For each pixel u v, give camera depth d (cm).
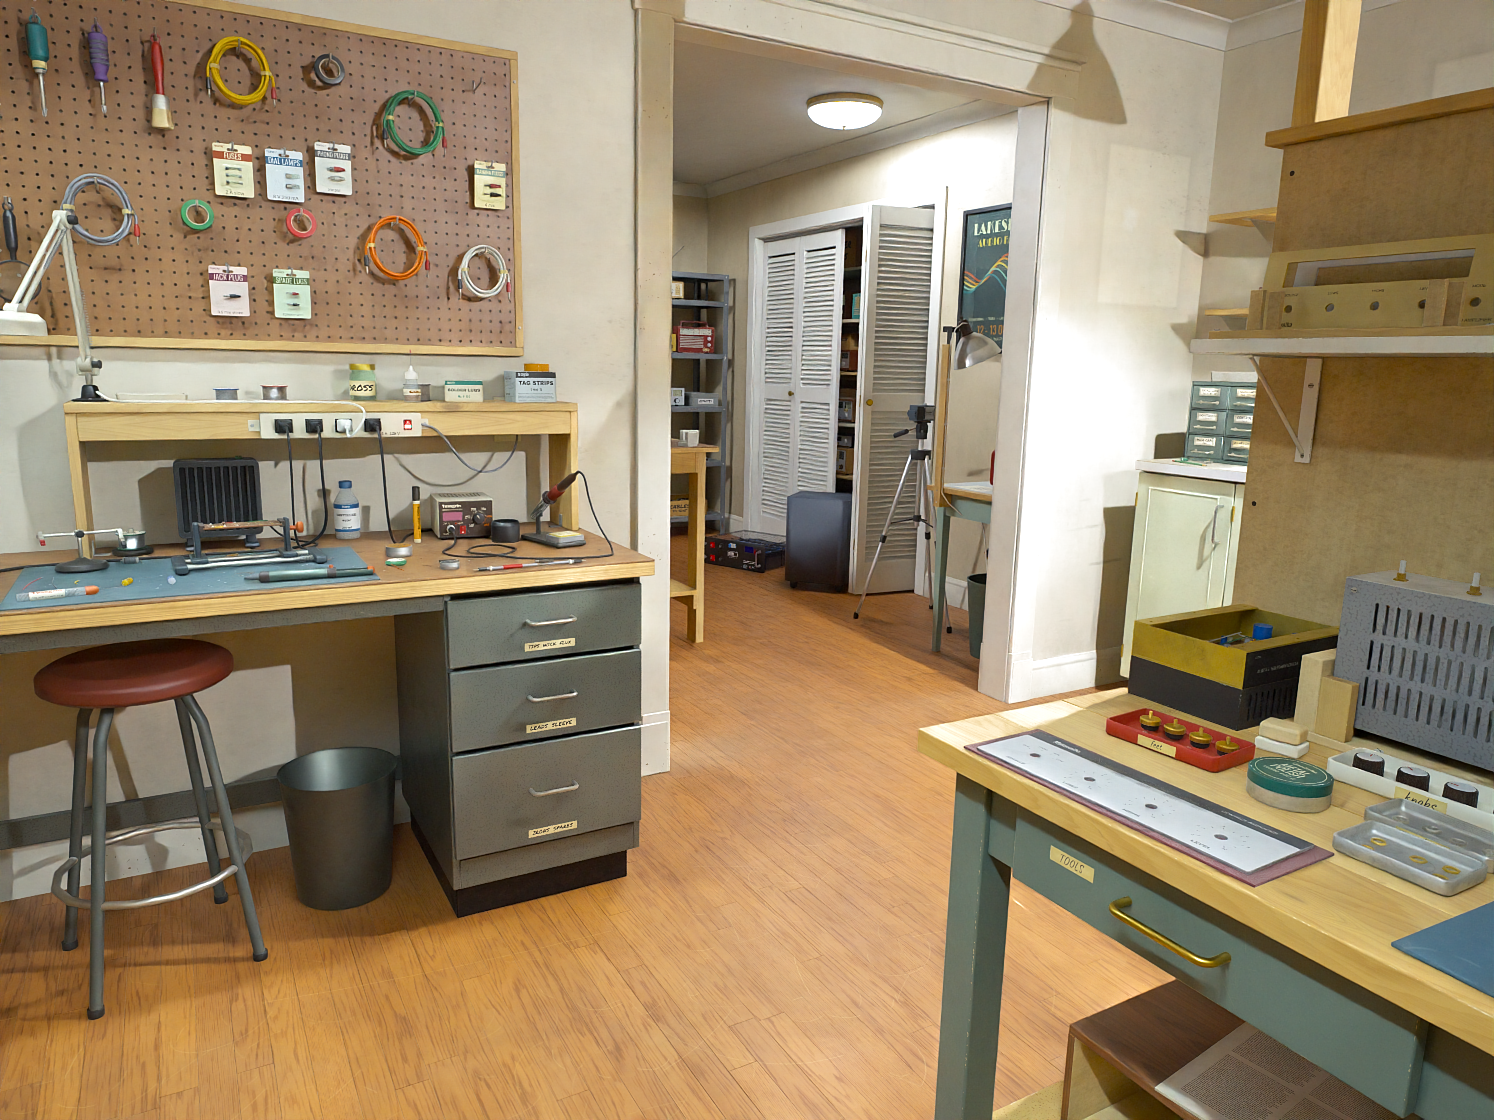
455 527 236.9
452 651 202.4
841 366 657.8
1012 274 349.6
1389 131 132.5
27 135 200.8
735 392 703.3
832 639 449.7
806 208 610.0
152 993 191.4
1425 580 119.0
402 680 247.1
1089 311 356.6
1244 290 367.6
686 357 678.9
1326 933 81.4
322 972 199.0
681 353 676.7
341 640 249.5
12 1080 167.9
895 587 542.6
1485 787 105.7
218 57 210.7
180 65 211.2
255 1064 172.9
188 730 208.5
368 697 255.2
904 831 264.9
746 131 542.2
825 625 473.6
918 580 540.7
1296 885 88.8
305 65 222.5
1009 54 315.9
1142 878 99.4
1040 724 127.8
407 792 252.6
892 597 534.3
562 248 259.8
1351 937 80.7
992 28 314.7
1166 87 356.2
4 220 197.3
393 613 196.6
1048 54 323.4
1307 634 133.7
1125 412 374.7
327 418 217.8
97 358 204.2
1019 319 348.3
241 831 212.6
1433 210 128.7
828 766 306.9
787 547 544.4
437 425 232.4
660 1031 183.6
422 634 221.8
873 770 304.6
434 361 249.0
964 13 308.5
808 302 627.1
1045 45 326.2
